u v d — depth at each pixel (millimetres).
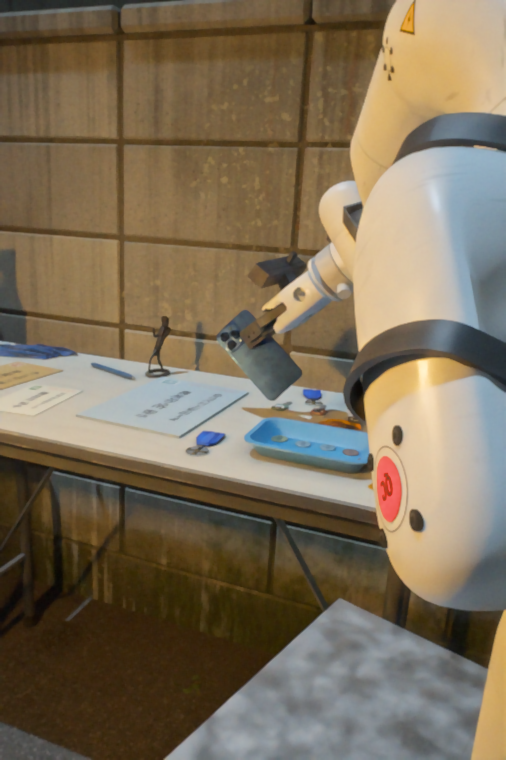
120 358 1395
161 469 784
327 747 432
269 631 1428
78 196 1328
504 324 247
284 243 1190
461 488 202
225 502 803
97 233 1338
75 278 1382
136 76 1215
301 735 441
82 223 1341
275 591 1395
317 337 1213
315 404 1058
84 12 1208
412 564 222
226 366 1300
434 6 335
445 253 224
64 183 1332
